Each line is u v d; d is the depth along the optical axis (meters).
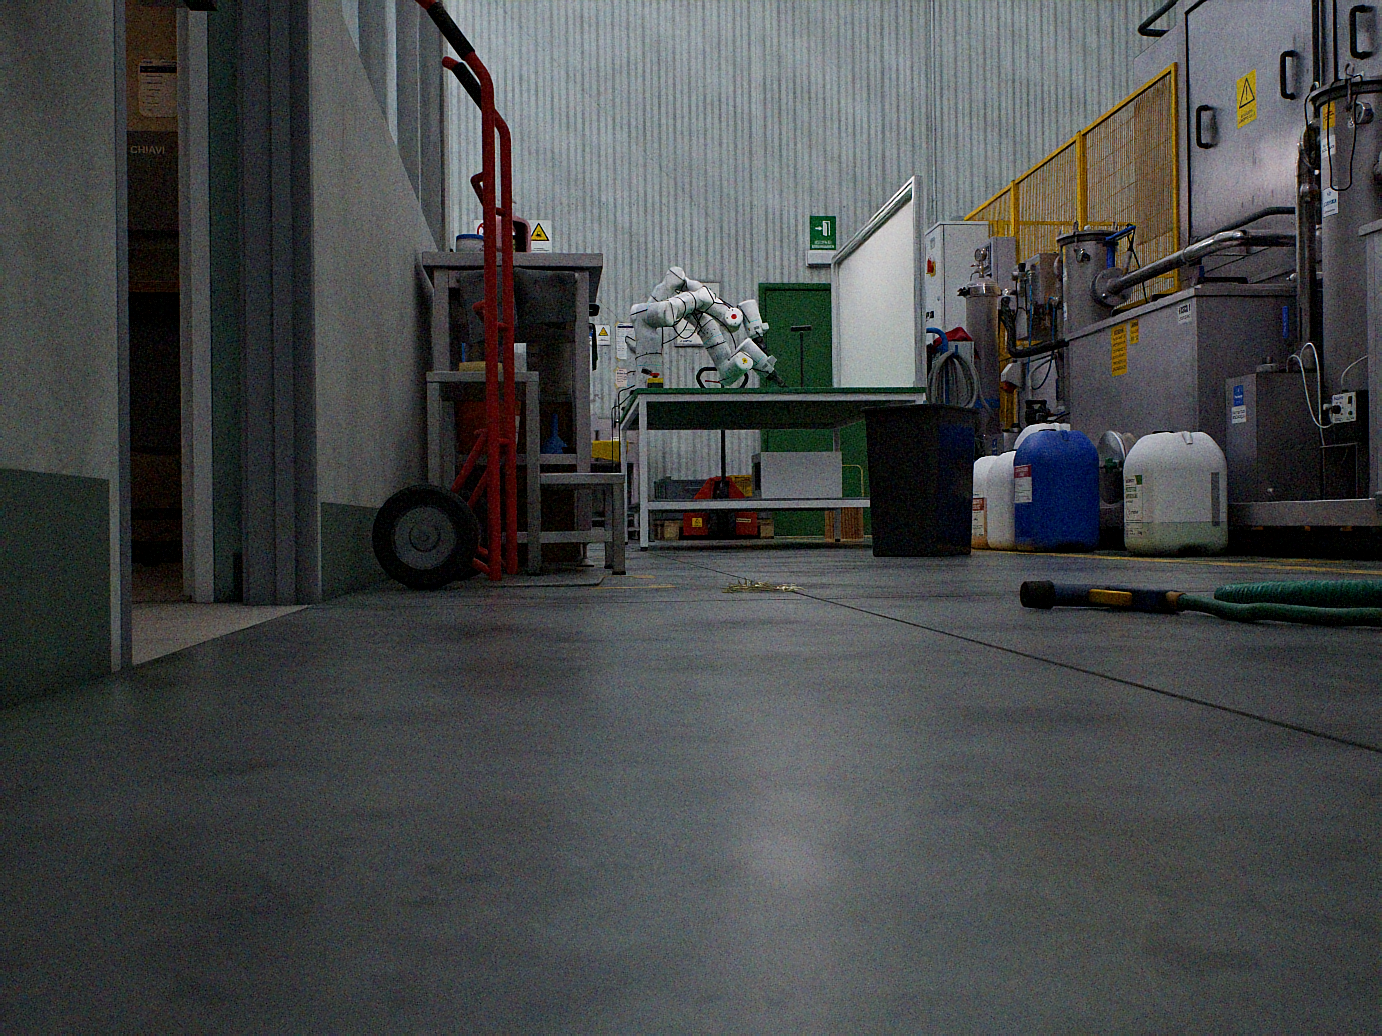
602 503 11.094
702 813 0.551
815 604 1.947
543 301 3.726
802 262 11.285
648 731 0.772
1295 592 1.546
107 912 0.419
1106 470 4.844
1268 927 0.389
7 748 0.740
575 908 0.417
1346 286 4.017
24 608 0.937
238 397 2.195
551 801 0.579
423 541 2.550
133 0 4.980
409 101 4.093
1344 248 4.020
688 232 11.179
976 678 1.010
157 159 4.904
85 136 1.075
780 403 6.591
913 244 6.143
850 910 0.411
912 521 4.481
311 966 0.365
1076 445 4.747
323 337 2.210
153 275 4.983
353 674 1.093
